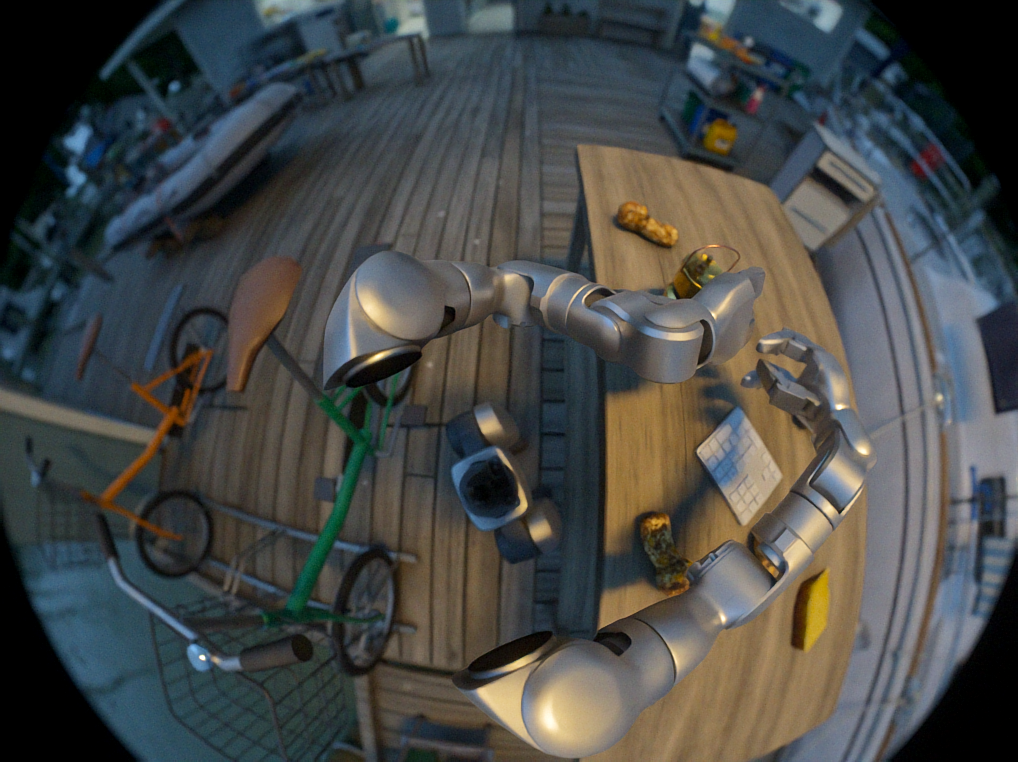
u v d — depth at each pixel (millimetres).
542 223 1610
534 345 1375
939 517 514
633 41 3265
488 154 1825
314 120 2314
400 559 1091
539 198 1662
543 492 1171
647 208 528
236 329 409
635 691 112
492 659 143
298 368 572
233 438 1269
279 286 433
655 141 1922
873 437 1076
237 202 1912
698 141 1707
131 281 1800
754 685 268
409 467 1230
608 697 105
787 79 2607
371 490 1202
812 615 273
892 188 1125
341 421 759
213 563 1034
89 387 1420
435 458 1241
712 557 205
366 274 163
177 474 1206
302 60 1876
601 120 2009
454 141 1904
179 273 1703
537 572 1102
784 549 166
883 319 1072
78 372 436
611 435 402
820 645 271
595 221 513
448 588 1084
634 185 550
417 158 1849
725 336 220
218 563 1037
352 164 1889
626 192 541
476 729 865
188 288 1627
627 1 2454
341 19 1573
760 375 290
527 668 118
